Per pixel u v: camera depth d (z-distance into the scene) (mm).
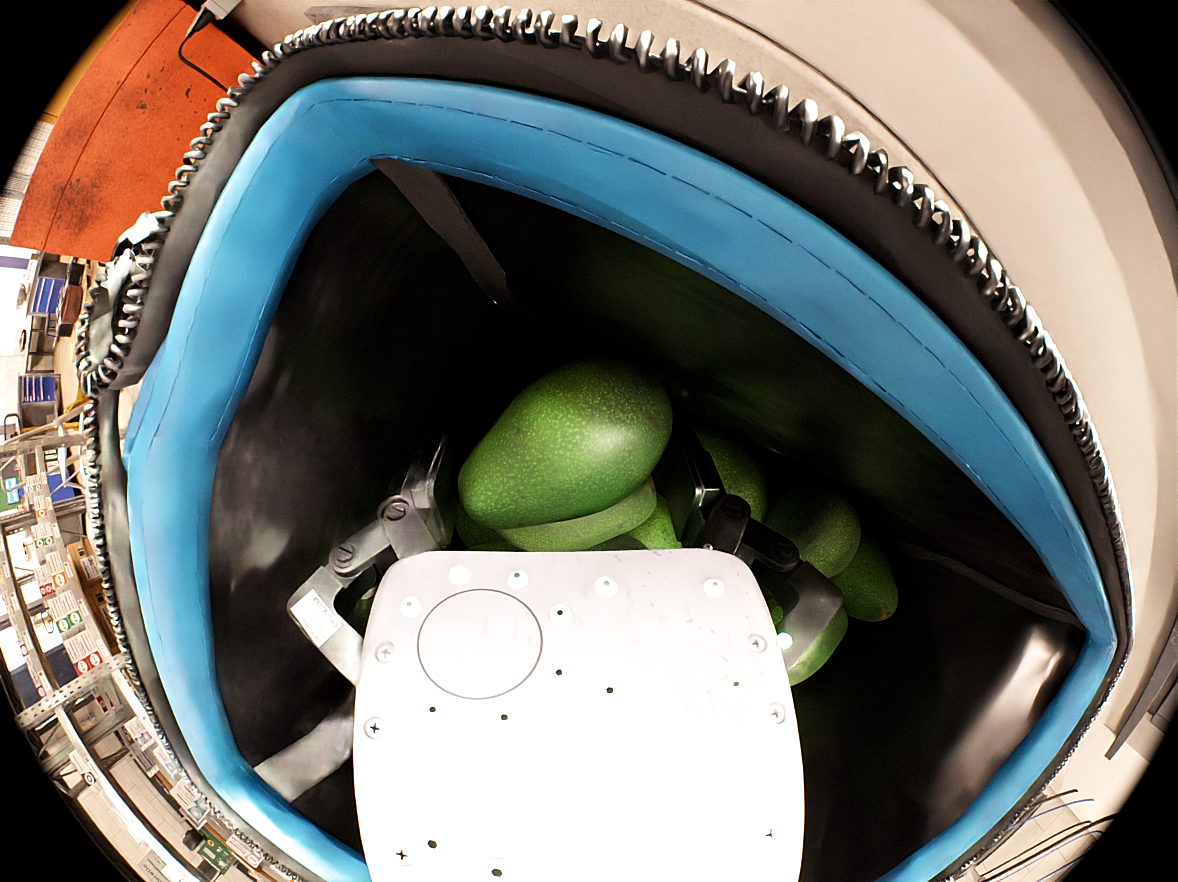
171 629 50
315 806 83
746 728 61
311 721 122
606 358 144
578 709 64
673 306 76
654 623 81
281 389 72
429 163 52
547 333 204
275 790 76
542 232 72
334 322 81
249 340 53
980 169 79
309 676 123
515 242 85
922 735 120
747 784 52
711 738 60
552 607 83
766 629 81
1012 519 51
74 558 644
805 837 132
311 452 91
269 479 81
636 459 134
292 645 108
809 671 175
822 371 66
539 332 200
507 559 95
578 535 182
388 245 84
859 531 182
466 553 95
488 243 96
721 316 69
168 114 229
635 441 132
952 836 53
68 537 1192
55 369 1462
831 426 93
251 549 81
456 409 171
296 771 93
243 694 82
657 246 51
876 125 112
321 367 82
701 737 60
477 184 61
